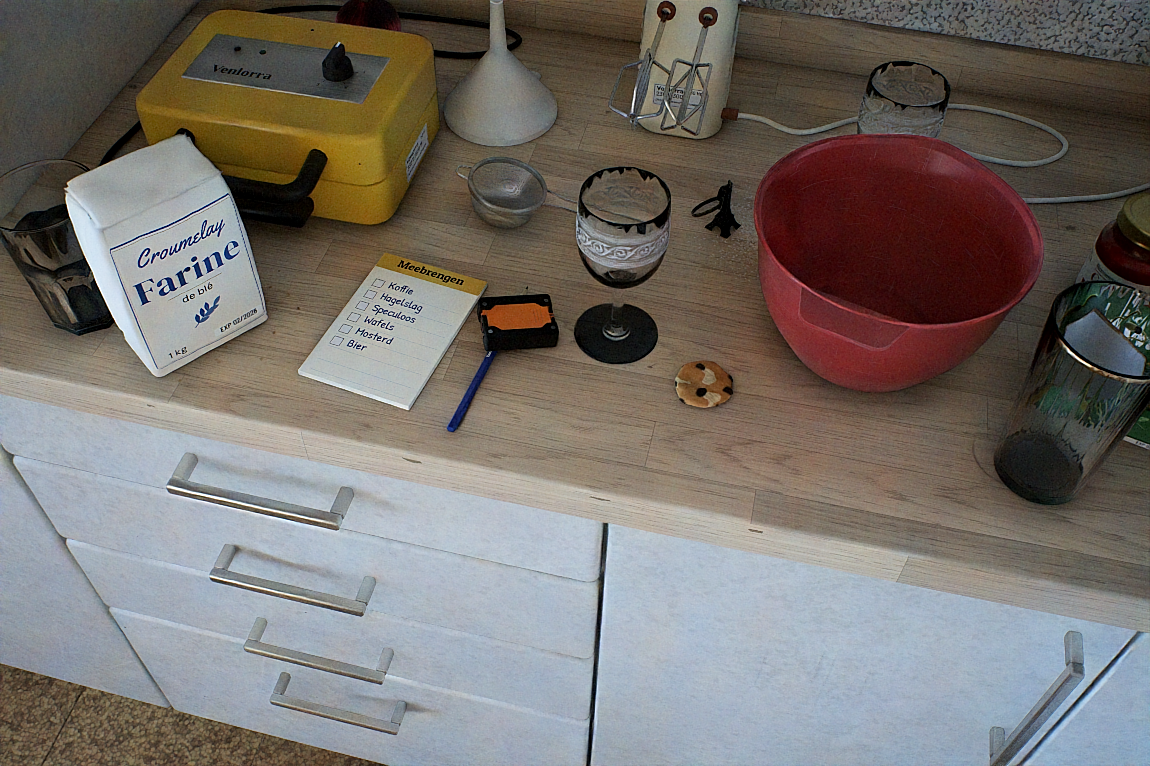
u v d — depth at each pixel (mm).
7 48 935
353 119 906
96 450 984
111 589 1223
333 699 1313
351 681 1255
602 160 1041
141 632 1301
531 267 943
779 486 795
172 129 926
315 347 871
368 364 860
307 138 898
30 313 900
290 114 910
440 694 1221
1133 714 906
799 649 953
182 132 919
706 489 793
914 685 954
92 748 1566
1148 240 828
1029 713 881
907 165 870
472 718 1252
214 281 825
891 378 791
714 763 1186
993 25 1083
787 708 1045
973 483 799
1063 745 974
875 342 715
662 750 1192
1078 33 1067
